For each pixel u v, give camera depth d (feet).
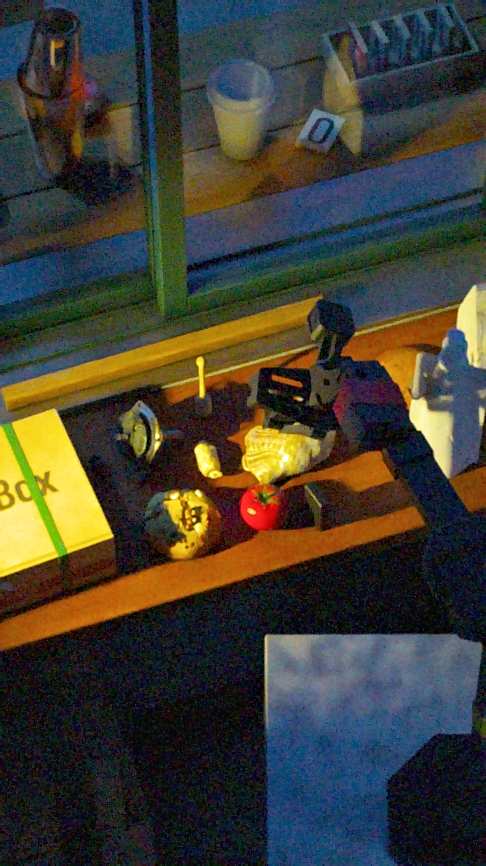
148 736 11.650
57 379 9.103
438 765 8.046
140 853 10.620
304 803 8.254
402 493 8.910
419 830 8.155
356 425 7.616
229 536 8.796
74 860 10.434
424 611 11.599
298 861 8.118
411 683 8.546
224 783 11.575
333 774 8.323
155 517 8.731
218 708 11.660
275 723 8.449
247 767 11.629
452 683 8.545
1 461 8.674
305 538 8.788
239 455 9.021
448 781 7.785
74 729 9.796
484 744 7.646
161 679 11.230
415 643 8.649
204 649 11.129
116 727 10.676
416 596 11.435
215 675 11.389
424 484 7.458
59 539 8.460
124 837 10.426
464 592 7.107
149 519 8.747
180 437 9.038
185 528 8.678
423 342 9.352
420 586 11.363
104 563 8.600
